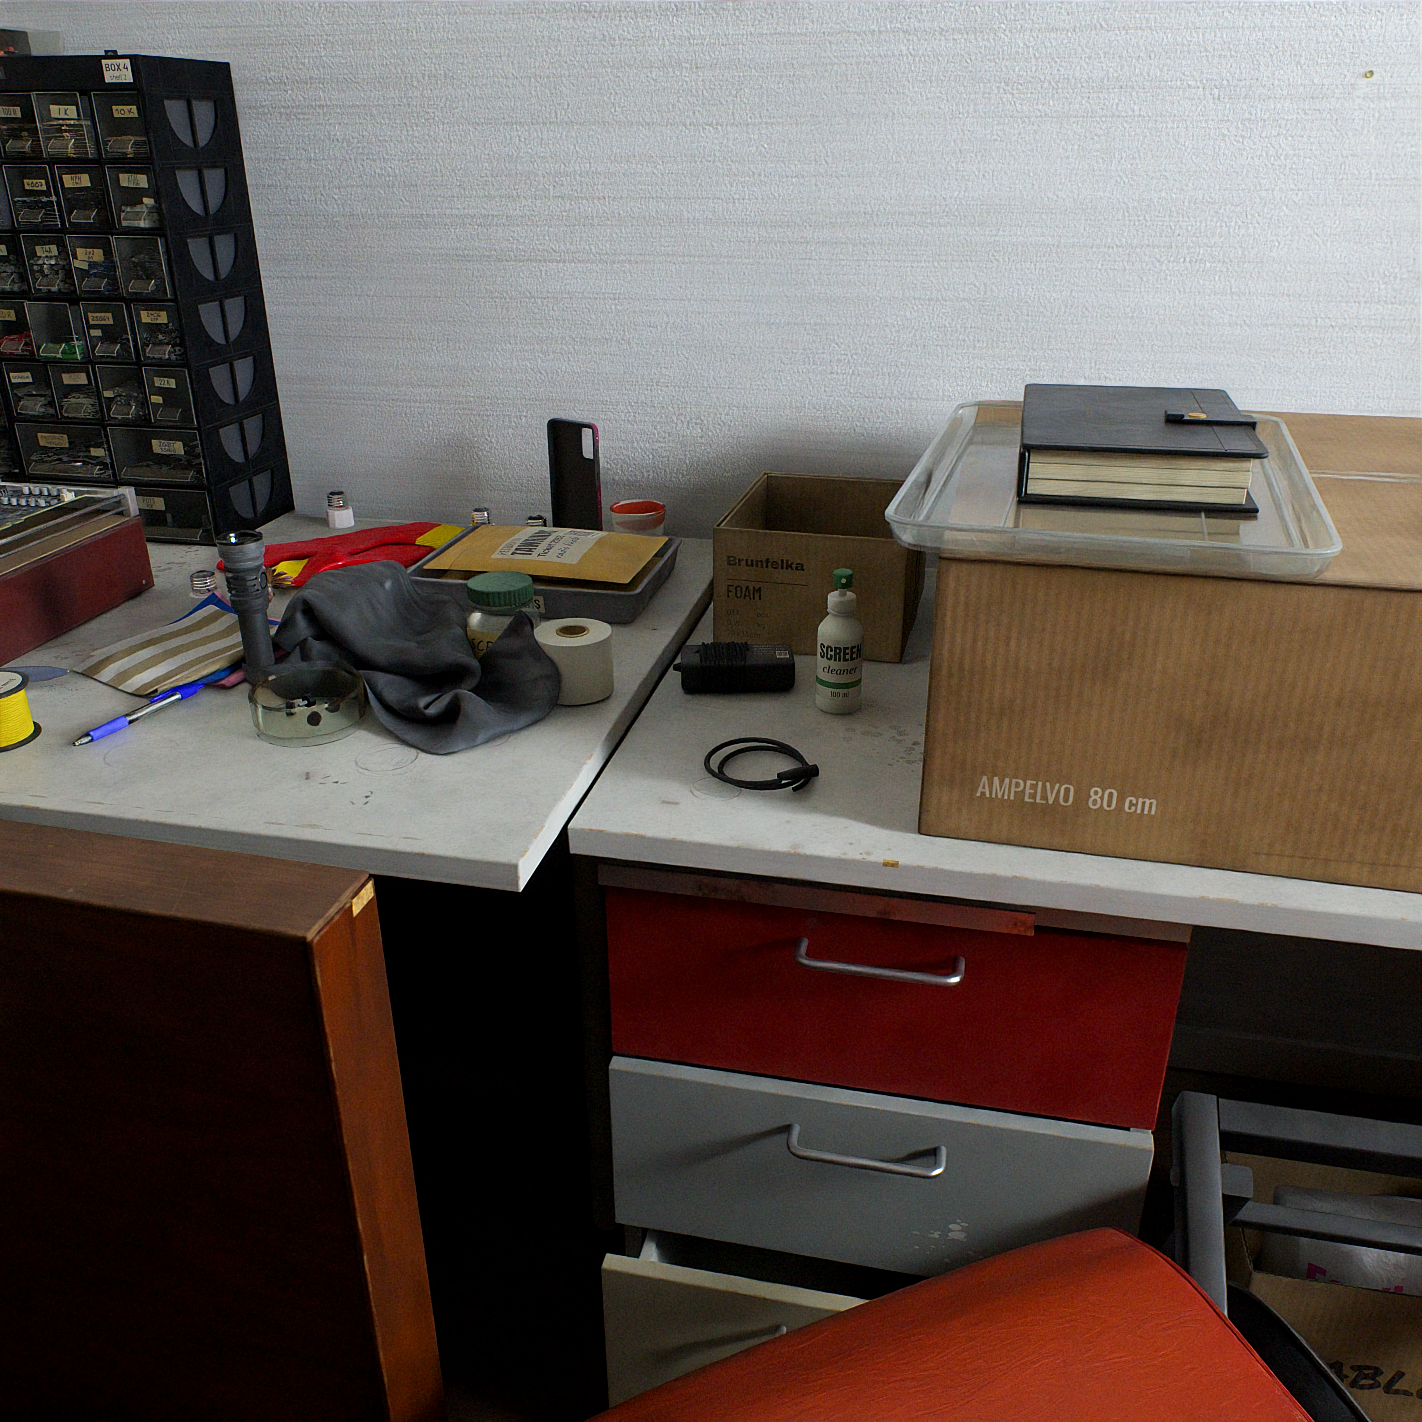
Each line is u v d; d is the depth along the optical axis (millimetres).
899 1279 1335
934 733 929
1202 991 1752
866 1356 825
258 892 772
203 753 1057
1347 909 874
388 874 925
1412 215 1316
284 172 1556
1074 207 1382
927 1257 1134
